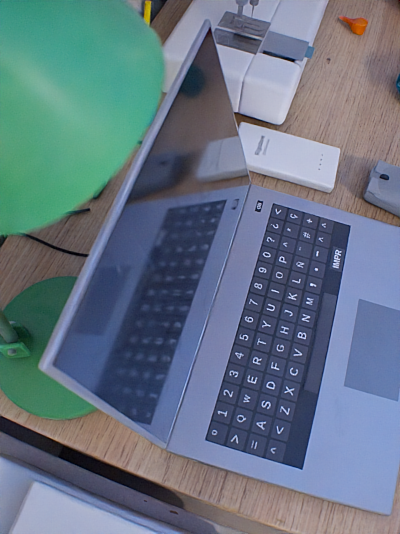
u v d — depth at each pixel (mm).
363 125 642
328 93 668
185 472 433
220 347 478
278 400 455
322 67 694
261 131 607
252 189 568
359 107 658
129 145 173
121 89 164
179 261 401
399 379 468
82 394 290
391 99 670
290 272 519
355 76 689
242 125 611
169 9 745
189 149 390
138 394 361
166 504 526
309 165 585
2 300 504
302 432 442
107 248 295
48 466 538
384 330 492
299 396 458
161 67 182
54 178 165
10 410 451
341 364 474
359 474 425
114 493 528
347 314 499
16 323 435
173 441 434
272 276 516
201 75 392
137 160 319
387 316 499
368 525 414
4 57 139
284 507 421
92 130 162
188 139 385
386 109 659
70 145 160
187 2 756
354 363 474
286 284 512
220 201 475
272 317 494
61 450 1120
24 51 141
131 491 531
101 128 163
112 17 165
